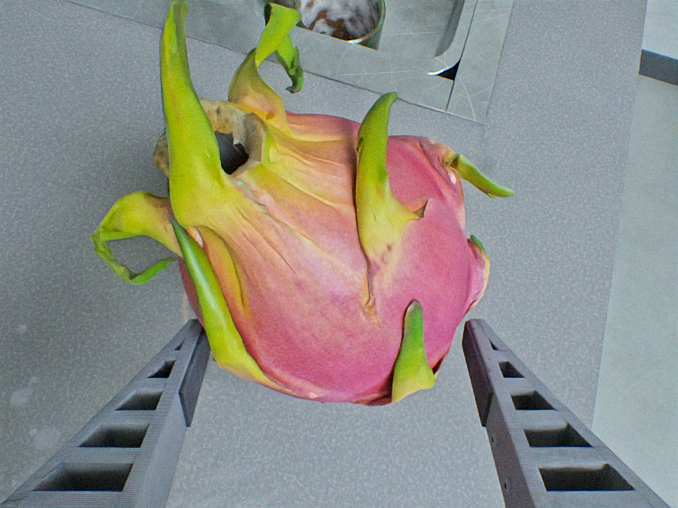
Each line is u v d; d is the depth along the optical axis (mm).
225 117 94
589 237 319
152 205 100
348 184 98
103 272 292
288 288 95
